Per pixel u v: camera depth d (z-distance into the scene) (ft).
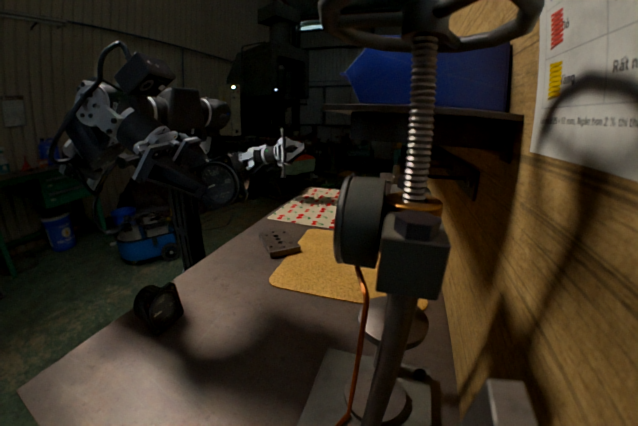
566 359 0.302
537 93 0.504
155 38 10.320
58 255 6.304
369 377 0.773
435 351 0.961
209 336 1.047
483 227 0.861
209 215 10.175
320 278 1.515
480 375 0.619
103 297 4.851
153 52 10.364
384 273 0.389
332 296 1.349
